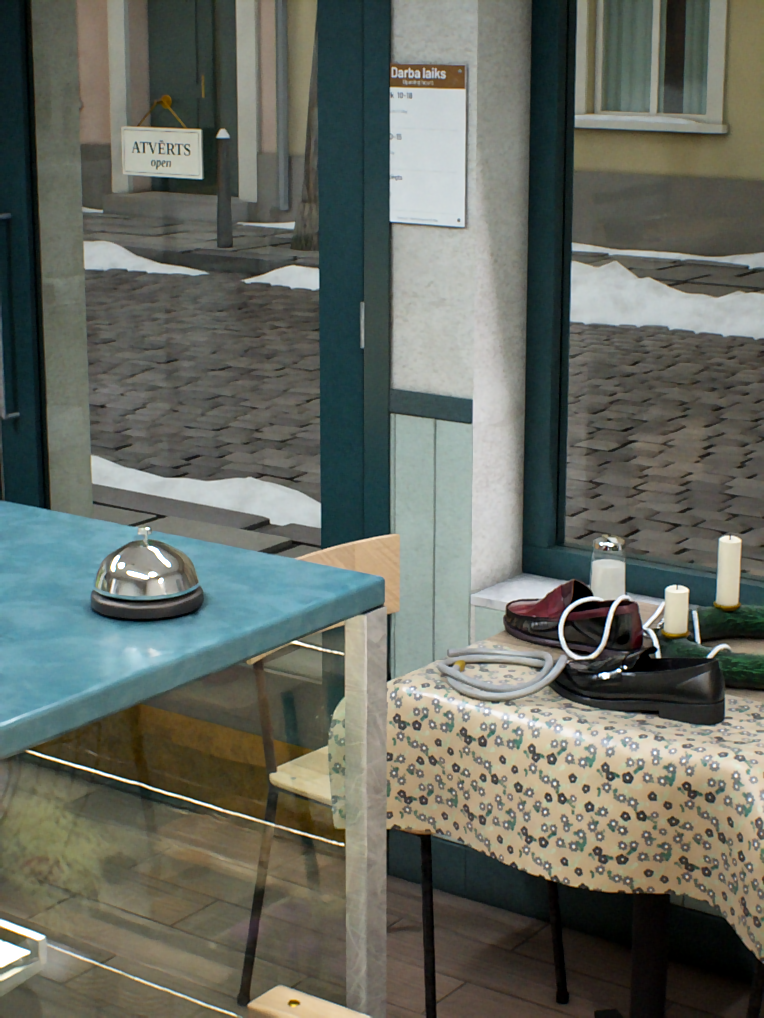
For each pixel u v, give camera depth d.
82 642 1.414
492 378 3.789
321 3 3.762
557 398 3.883
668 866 2.797
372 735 1.598
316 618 1.512
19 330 4.419
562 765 2.830
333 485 3.982
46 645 1.407
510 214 3.757
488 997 3.584
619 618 3.096
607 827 2.799
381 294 3.806
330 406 3.946
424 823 3.039
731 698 2.956
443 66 3.625
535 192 3.789
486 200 3.682
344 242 3.844
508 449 3.875
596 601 3.214
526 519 3.952
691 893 2.803
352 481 3.951
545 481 3.908
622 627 3.094
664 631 3.089
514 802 2.888
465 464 3.780
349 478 3.954
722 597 3.221
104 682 1.330
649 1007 3.202
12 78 4.277
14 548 1.661
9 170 4.338
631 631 3.093
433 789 3.007
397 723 3.005
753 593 3.688
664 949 3.186
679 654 3.043
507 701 2.923
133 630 1.442
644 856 2.796
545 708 2.896
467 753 2.937
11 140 4.316
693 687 2.838
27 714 1.271
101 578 1.474
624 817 2.786
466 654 3.128
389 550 3.613
